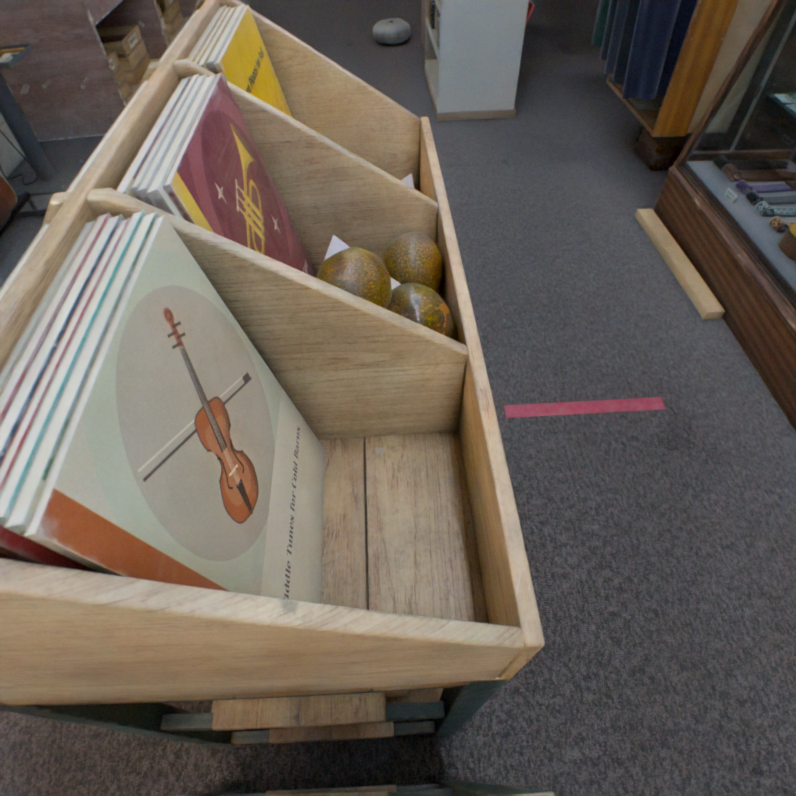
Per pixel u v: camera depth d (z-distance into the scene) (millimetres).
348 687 410
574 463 1419
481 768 993
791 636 1116
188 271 344
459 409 542
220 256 371
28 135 2367
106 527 227
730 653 1102
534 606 331
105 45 2940
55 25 2418
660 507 1326
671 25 1754
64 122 2795
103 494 230
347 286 431
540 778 979
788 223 1662
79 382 237
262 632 250
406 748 1020
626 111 2819
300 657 303
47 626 227
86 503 219
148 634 245
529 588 338
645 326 1742
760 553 1238
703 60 1812
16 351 253
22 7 2346
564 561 1249
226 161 458
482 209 2220
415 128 793
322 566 485
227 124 476
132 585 214
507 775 984
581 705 1055
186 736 780
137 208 338
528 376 1620
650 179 2348
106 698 414
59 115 2762
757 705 1036
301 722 678
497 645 308
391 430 566
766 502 1321
